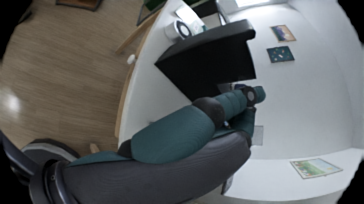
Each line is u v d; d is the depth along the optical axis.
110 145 0.736
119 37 0.848
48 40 0.305
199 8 1.169
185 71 0.256
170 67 0.257
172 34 0.296
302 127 0.935
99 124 0.696
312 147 0.738
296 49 1.130
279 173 0.615
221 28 0.192
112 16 0.744
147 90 0.245
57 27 0.333
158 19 0.285
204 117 0.051
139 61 0.234
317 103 0.834
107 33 0.742
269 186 0.457
